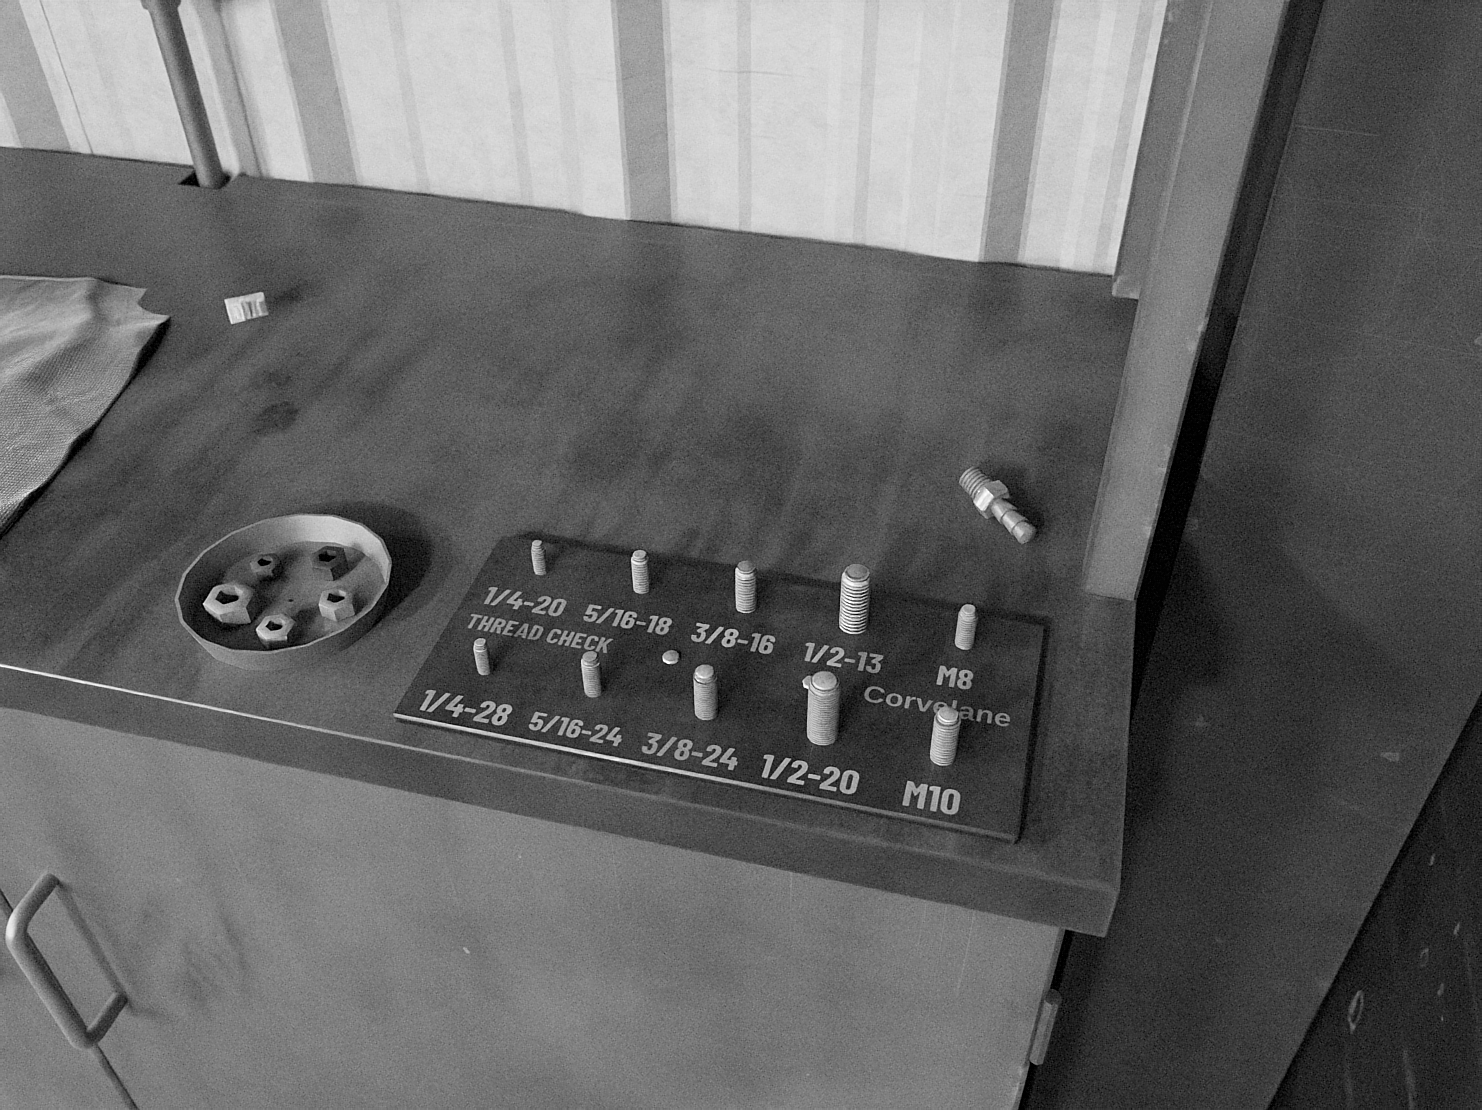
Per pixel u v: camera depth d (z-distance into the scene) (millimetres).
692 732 531
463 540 630
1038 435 691
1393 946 907
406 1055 761
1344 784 832
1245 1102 1083
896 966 582
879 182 845
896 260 828
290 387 726
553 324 773
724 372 735
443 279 813
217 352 752
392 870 635
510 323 774
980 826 496
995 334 764
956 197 809
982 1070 619
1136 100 773
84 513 646
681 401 715
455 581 608
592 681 540
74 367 737
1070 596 599
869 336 763
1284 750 826
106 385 727
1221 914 941
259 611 592
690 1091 703
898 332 766
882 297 795
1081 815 508
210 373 736
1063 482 661
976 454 679
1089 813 509
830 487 659
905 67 794
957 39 749
